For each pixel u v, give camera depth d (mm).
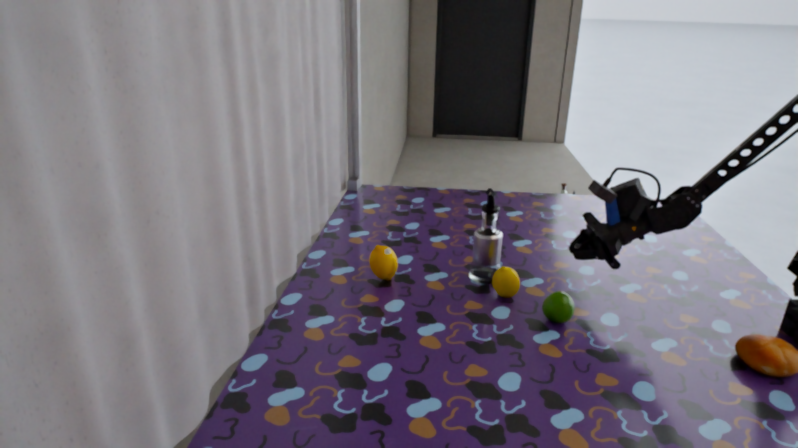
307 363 940
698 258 1376
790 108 918
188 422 774
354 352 973
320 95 1420
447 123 5849
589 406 853
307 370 922
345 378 905
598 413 838
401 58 4759
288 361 944
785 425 820
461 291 1191
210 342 860
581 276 1270
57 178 505
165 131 670
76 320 528
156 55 645
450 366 941
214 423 800
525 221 1590
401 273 1265
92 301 566
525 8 5347
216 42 807
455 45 5533
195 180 774
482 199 1764
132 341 627
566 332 1048
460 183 4379
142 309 660
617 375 927
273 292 1122
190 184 764
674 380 917
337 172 1673
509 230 1523
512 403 856
